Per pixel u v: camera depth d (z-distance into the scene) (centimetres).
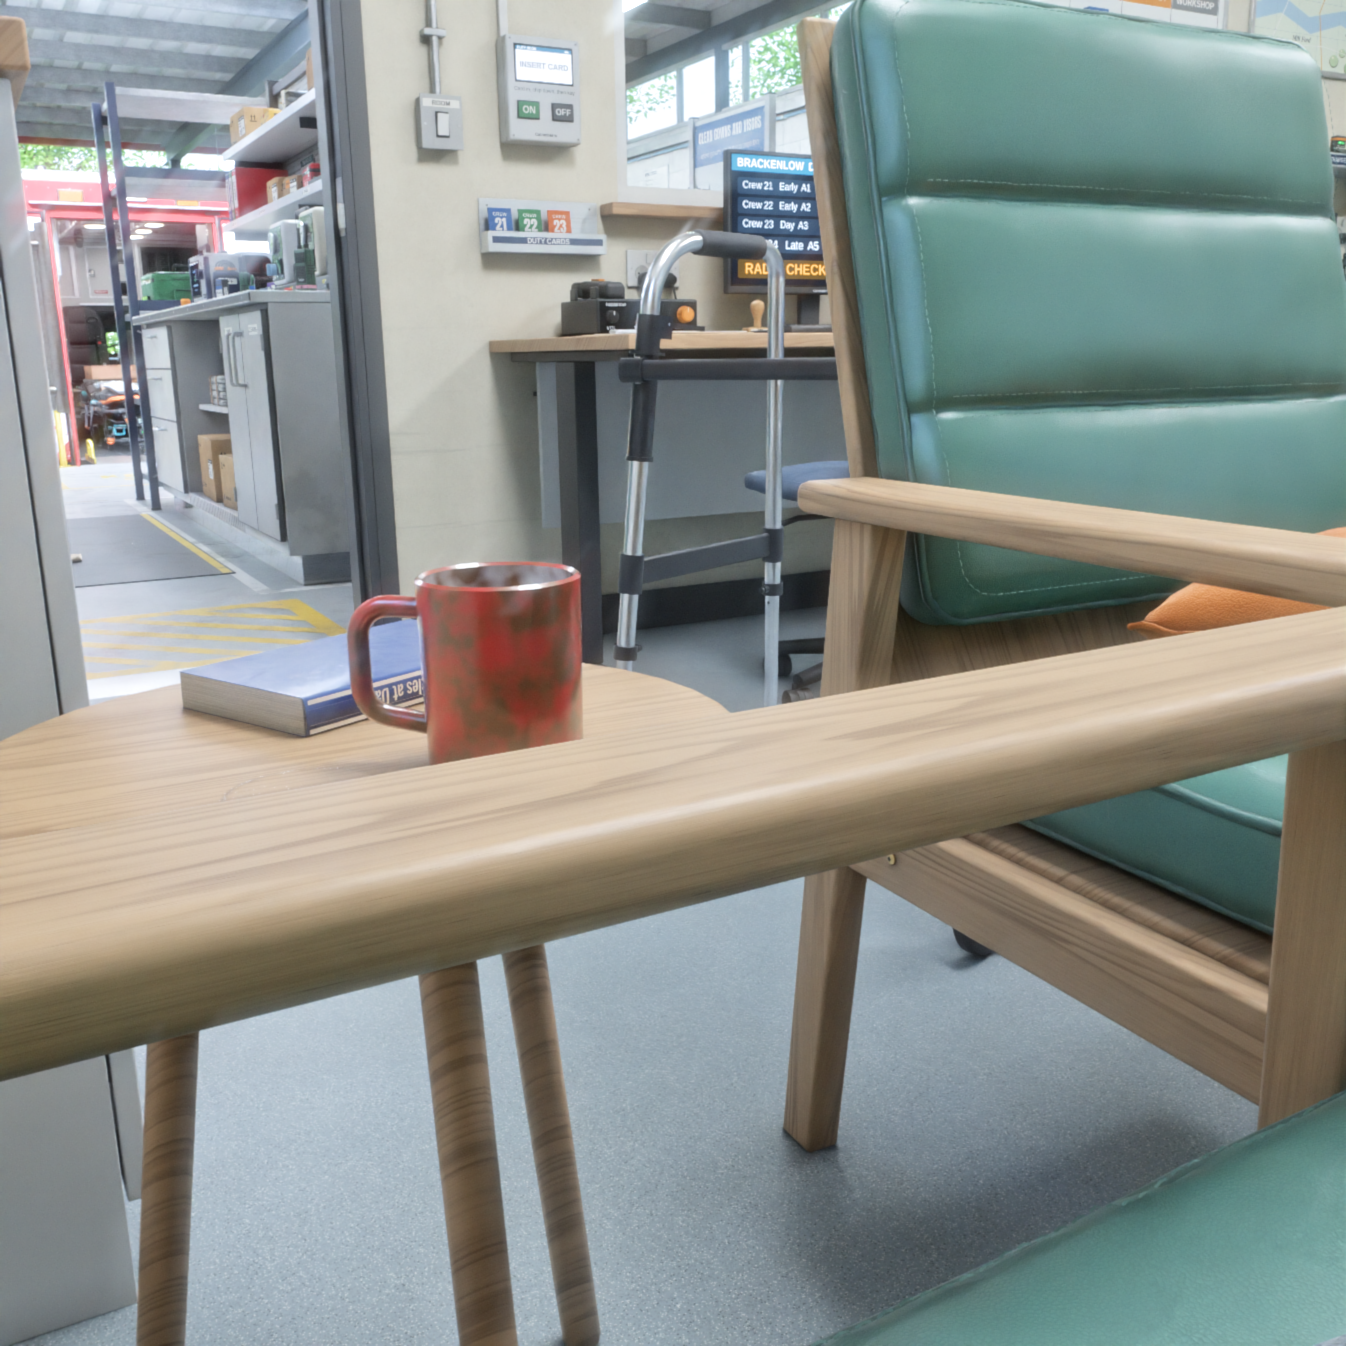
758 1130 119.9
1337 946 46.9
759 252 187.1
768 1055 132.6
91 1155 95.0
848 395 105.7
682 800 29.0
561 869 26.8
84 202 941.0
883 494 91.6
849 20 100.2
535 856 26.7
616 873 27.5
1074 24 105.3
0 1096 91.0
